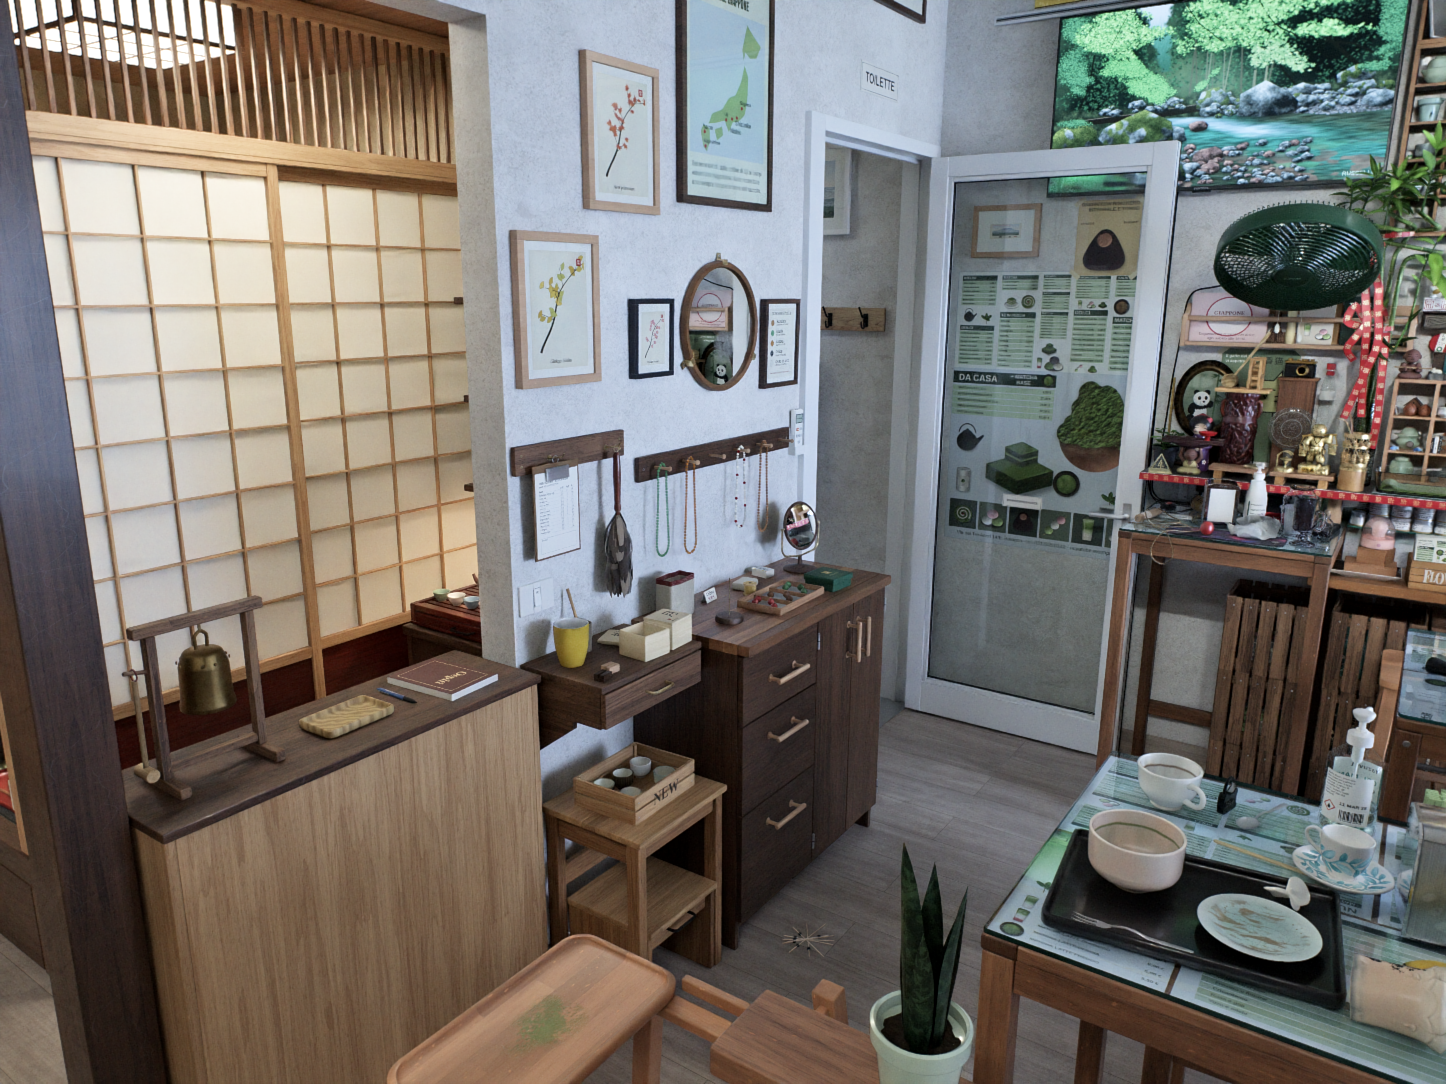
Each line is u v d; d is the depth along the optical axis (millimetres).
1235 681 3571
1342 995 1127
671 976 1553
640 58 2604
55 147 2439
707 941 2807
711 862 2771
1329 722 3425
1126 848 1404
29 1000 2693
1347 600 3542
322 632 3297
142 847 1812
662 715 2889
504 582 2499
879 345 4463
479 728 2342
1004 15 3889
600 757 2862
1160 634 4013
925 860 3365
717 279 2986
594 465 2672
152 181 2647
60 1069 2457
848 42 3437
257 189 2880
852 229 4431
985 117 4019
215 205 2789
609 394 2683
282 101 4099
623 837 2470
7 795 2940
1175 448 3688
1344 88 3294
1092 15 3675
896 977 2794
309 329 3112
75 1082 1858
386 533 3450
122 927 1807
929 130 4039
